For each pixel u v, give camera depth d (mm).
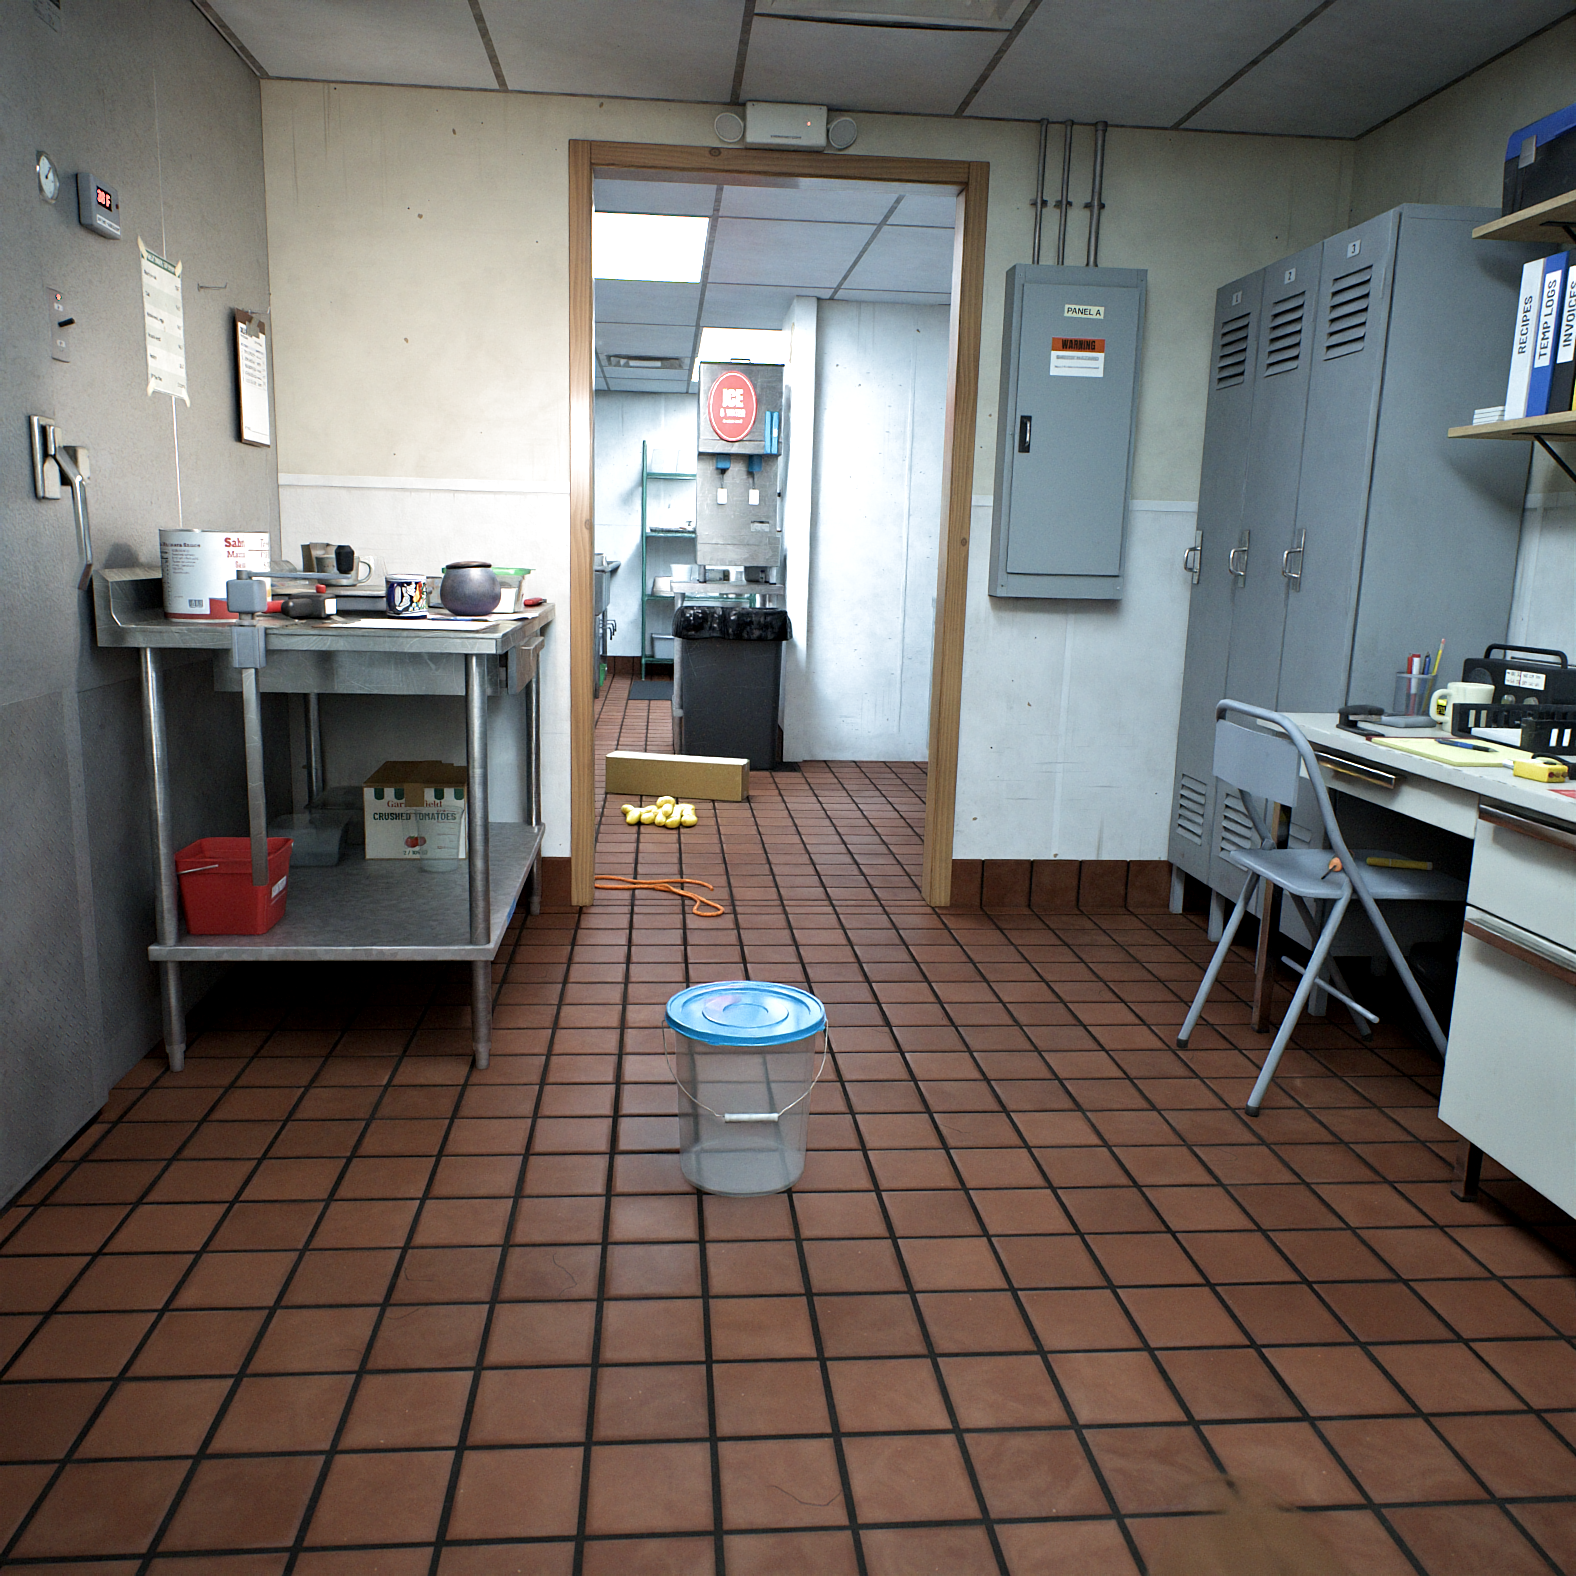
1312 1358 1775
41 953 2162
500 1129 2396
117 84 2501
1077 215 3616
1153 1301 1900
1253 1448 1592
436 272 3504
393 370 3543
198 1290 1863
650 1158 2299
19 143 2064
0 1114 2032
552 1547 1407
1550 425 2465
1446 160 3220
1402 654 2946
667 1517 1454
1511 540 2916
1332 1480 1540
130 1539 1402
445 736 3747
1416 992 2491
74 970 2284
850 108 3486
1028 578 3693
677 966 3342
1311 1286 1953
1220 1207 2180
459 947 2590
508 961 3350
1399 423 2844
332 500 3595
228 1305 1830
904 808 5450
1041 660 3852
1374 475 2861
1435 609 2933
